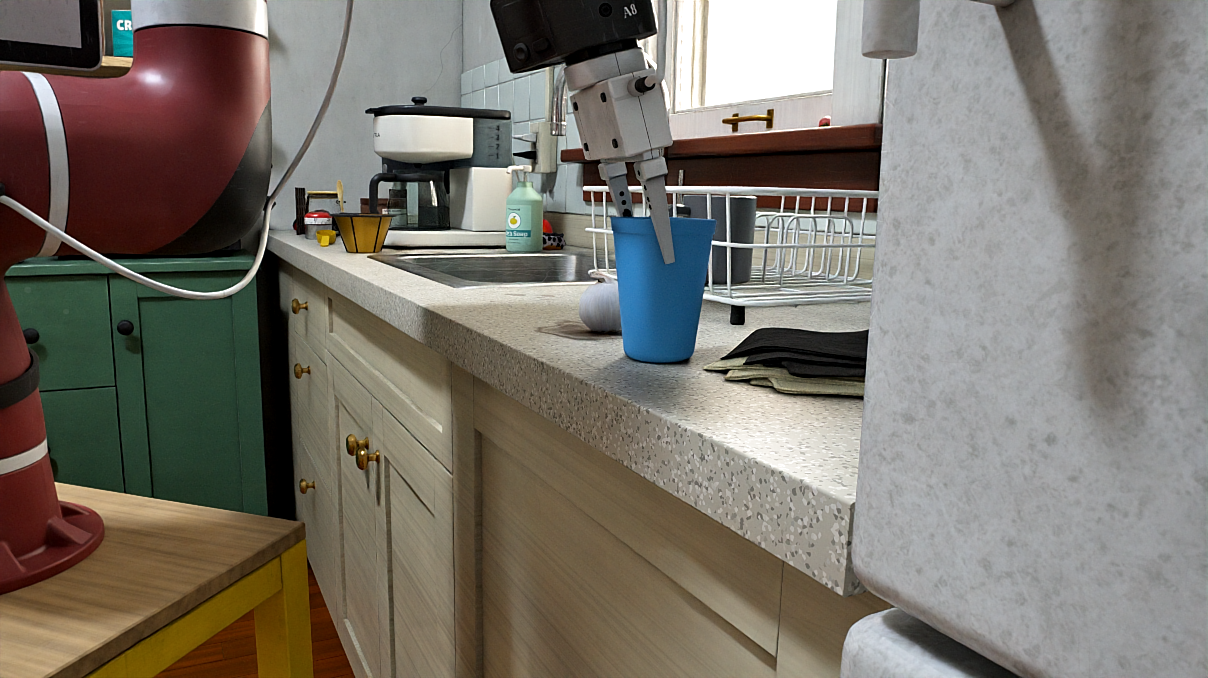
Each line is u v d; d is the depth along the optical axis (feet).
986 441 0.698
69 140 1.880
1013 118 0.656
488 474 2.703
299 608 2.524
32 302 5.817
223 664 5.958
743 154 4.299
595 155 1.934
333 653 6.159
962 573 0.726
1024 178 0.651
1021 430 0.667
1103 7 0.584
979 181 0.689
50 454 6.017
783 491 1.188
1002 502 0.687
